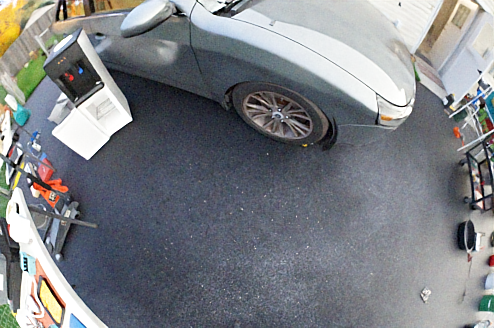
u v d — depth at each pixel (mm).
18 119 1407
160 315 796
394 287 830
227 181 1223
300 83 717
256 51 676
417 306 697
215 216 1118
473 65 1088
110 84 1150
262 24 643
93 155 1303
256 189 1200
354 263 958
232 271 966
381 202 1138
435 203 1093
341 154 1316
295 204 1154
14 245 242
